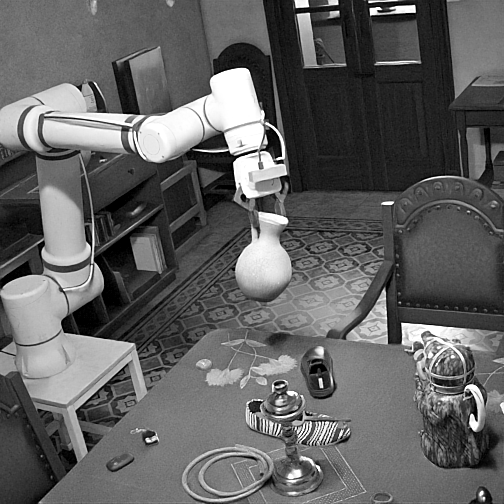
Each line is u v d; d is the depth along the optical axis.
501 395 1.910
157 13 4.893
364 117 5.110
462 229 2.542
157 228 4.476
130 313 4.264
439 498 1.639
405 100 4.944
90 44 4.391
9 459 1.991
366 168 5.254
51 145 2.265
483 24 4.535
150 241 4.446
